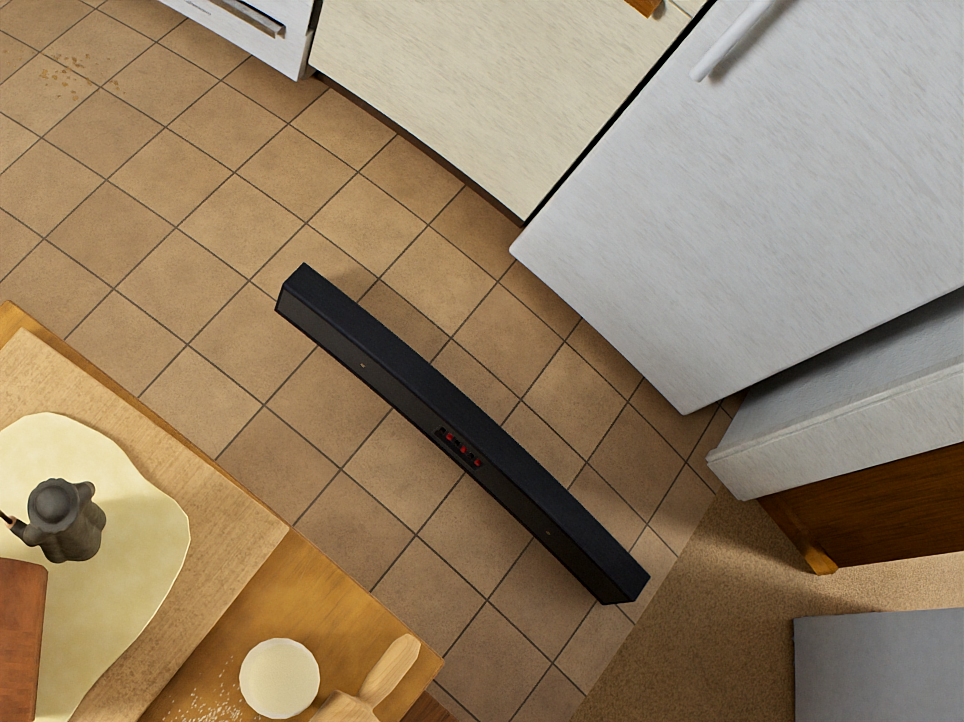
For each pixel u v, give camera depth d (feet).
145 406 2.212
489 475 4.409
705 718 4.570
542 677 4.586
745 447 4.197
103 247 4.701
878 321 2.675
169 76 4.756
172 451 2.144
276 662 1.977
